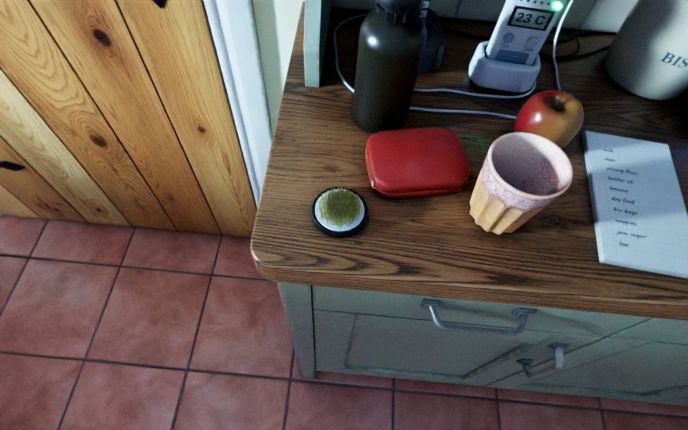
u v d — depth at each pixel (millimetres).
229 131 958
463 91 566
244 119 903
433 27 565
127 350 1246
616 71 582
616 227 460
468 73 590
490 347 766
